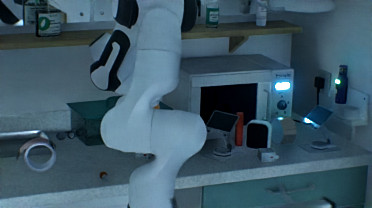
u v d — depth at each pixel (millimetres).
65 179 2941
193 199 3135
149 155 3135
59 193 2839
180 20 2513
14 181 2908
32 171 2998
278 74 3380
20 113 3346
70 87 3399
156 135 2379
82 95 3426
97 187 2888
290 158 3211
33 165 3011
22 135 3301
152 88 2391
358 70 3354
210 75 3286
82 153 3180
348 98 3400
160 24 2407
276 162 3166
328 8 2723
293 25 3586
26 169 3013
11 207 2787
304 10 2698
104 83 2832
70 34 3283
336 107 3380
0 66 3275
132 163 3104
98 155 3167
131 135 2384
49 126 3382
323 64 3545
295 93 3735
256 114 3388
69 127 3415
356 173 3304
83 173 2998
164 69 2396
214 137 3343
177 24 2433
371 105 3303
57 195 2838
